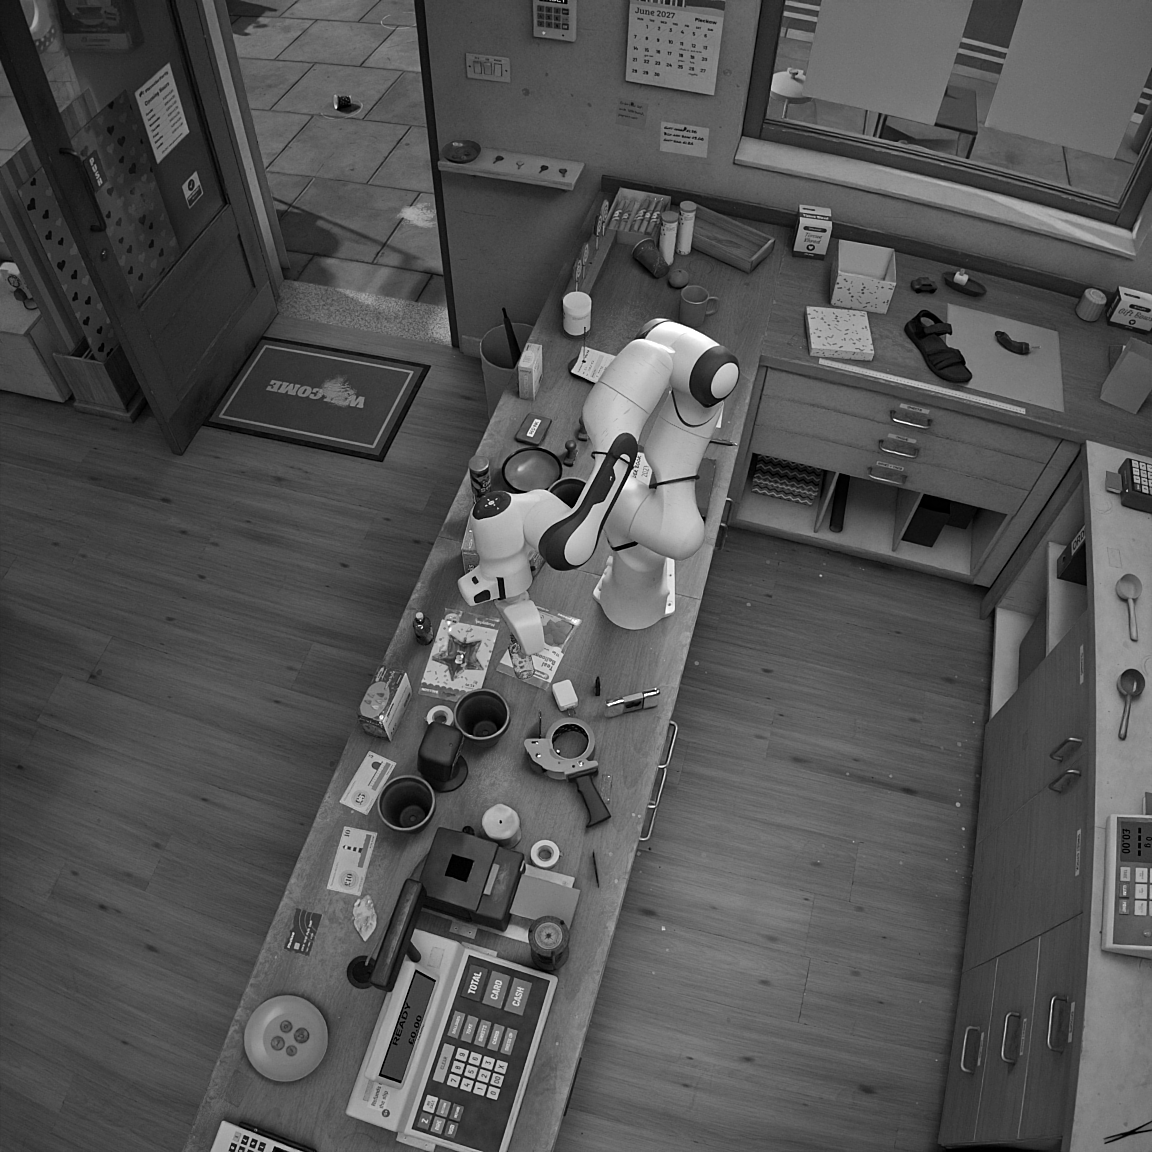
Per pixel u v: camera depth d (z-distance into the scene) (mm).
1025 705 2545
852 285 2645
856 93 2667
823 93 2700
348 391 3735
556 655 2049
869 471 2854
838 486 3320
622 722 1984
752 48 2554
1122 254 2642
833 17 2488
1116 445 2468
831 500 3336
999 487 2766
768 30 2552
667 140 2795
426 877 1676
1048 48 2357
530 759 1878
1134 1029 1644
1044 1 2249
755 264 2782
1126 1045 1628
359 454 3555
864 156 2808
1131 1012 1663
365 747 1940
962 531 3276
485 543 1606
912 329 2642
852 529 3268
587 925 1751
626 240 2837
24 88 2204
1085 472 2443
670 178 2933
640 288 2736
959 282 2761
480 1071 1550
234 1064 1584
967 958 2438
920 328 2588
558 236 3250
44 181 2822
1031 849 2224
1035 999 1933
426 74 2847
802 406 2734
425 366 3817
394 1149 1518
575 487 2228
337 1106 1554
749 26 2435
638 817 1871
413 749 1940
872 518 3297
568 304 2523
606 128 2839
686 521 1792
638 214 2871
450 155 2976
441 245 3446
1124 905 1736
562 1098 1577
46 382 3529
